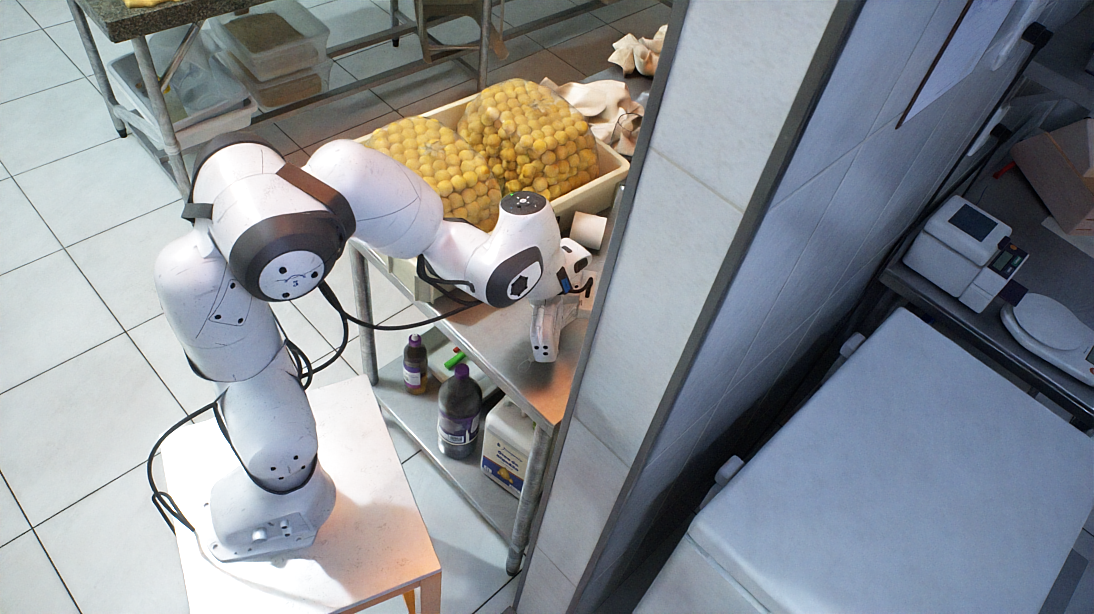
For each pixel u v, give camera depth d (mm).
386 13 3592
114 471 1947
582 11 3453
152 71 2044
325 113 3031
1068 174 1701
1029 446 1322
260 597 1167
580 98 1704
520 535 1693
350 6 3591
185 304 784
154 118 2379
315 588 1188
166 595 1767
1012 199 1775
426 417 1929
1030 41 1043
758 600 1125
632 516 1305
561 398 1256
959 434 1319
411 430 1899
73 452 1964
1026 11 1009
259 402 956
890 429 1306
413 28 3161
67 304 2265
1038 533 1208
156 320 2271
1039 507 1241
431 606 1364
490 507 1793
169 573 1801
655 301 854
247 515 1162
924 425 1321
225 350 846
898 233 1507
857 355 1410
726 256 736
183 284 772
